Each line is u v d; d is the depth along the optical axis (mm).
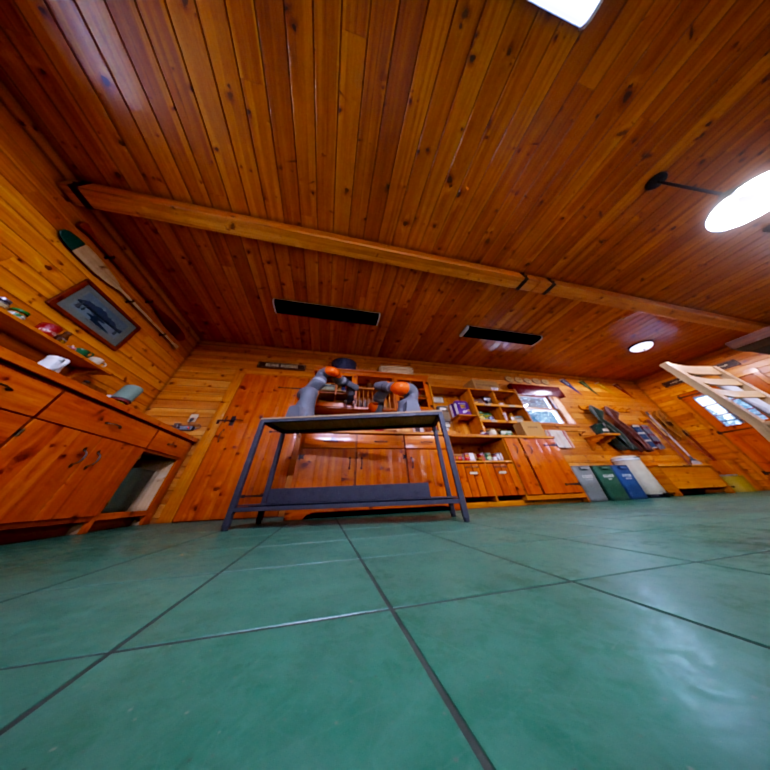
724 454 3695
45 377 1036
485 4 1052
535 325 3125
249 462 1433
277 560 578
